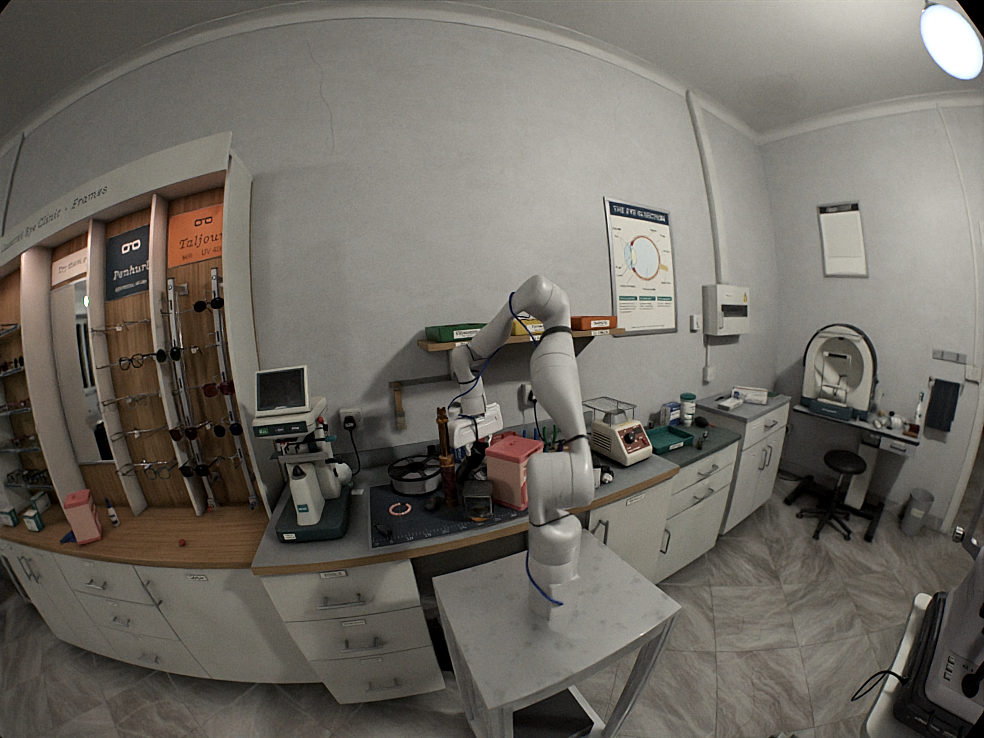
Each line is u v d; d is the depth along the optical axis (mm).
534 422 1489
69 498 549
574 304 1476
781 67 926
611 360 1590
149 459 925
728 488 1453
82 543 536
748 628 962
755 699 600
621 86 1390
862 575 842
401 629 830
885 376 1254
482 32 1111
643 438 1142
